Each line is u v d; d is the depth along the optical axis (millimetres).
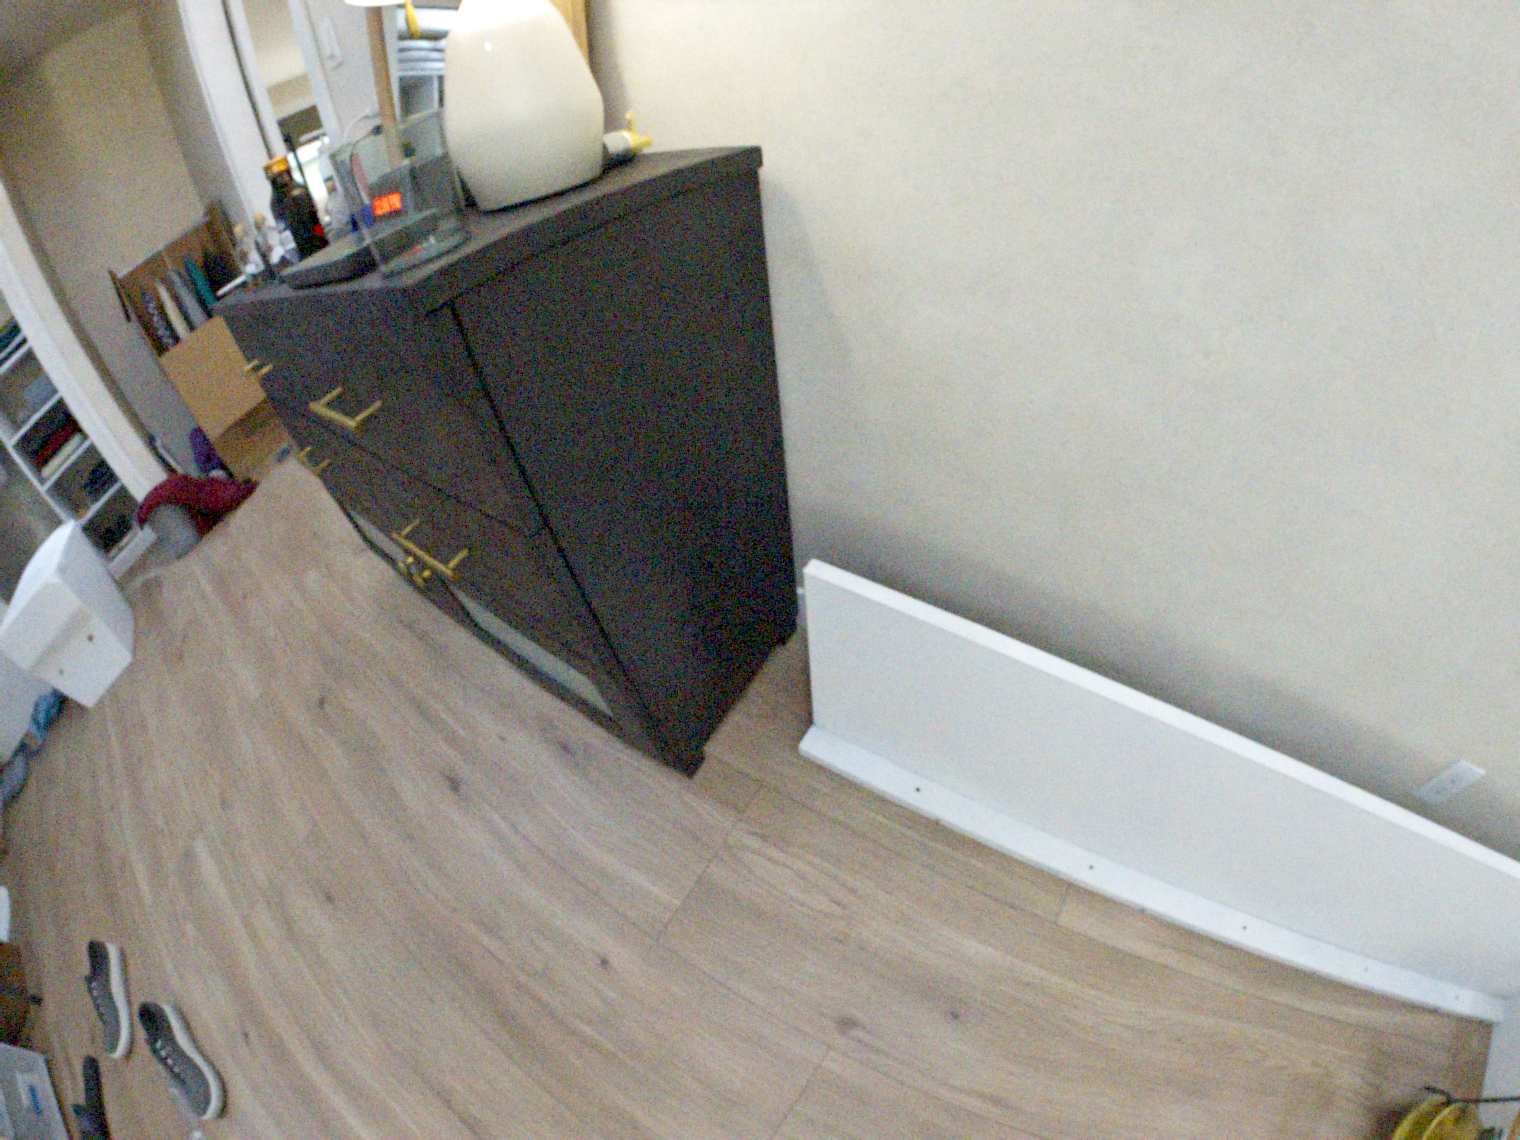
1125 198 348
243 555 1439
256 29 1472
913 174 431
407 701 1031
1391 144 175
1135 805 595
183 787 874
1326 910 500
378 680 1069
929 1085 572
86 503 1293
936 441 647
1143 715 487
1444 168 153
